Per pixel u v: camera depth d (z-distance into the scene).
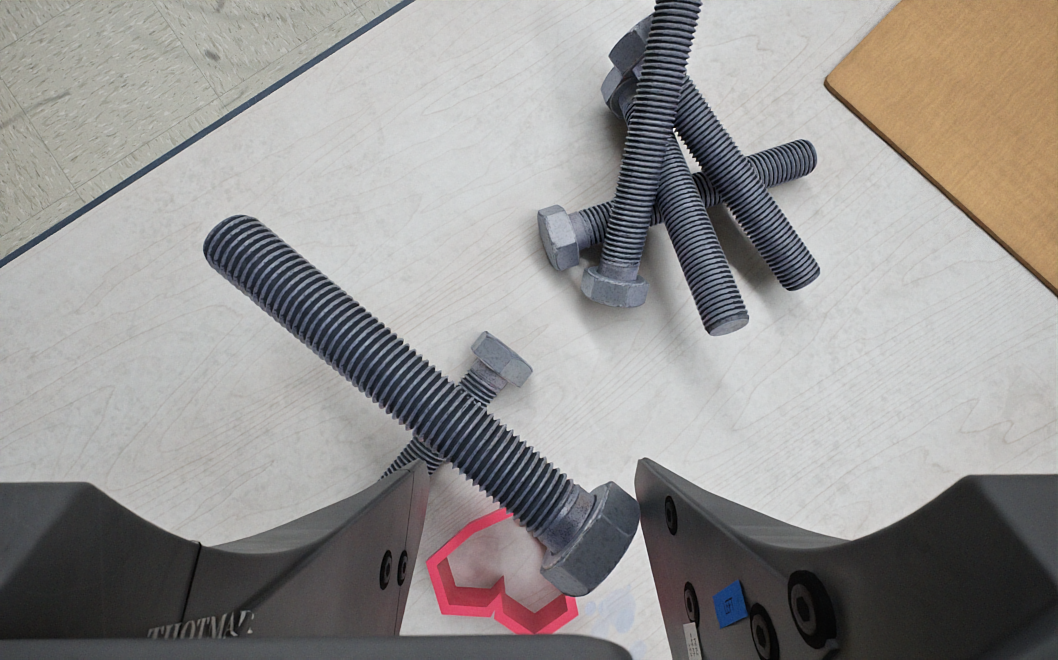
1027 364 0.275
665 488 0.122
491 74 0.285
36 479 0.265
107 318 0.272
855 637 0.057
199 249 0.276
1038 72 0.284
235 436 0.268
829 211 0.280
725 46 0.287
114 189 0.278
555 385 0.271
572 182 0.280
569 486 0.145
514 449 0.145
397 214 0.278
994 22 0.286
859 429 0.271
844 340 0.275
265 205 0.278
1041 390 0.274
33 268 0.274
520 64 0.285
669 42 0.214
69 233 0.276
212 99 1.007
